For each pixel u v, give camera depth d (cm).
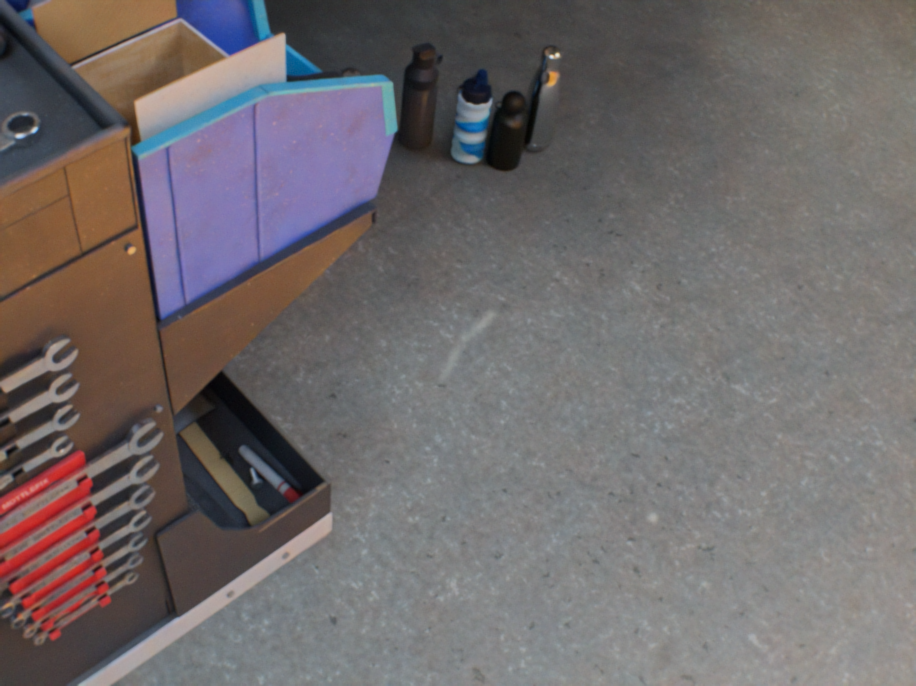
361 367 192.3
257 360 190.8
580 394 193.4
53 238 76.0
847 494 184.8
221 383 146.0
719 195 232.6
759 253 222.1
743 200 232.5
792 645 164.8
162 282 89.8
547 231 219.3
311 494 132.3
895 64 277.9
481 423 187.1
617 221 223.5
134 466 99.3
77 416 88.5
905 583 173.8
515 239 216.9
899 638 166.8
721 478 184.6
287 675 154.0
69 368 85.9
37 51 79.9
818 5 292.6
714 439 189.9
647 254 218.2
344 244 104.5
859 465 189.2
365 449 181.2
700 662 161.7
